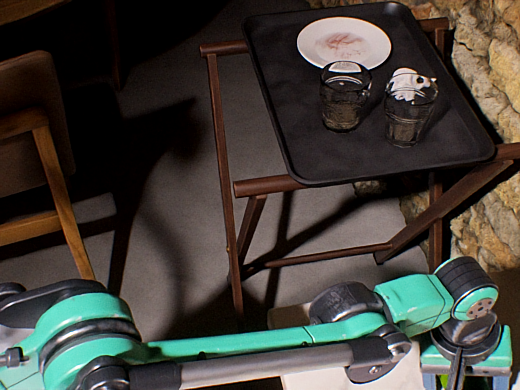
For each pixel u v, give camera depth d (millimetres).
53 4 1489
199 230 2037
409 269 1947
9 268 1940
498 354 617
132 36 2693
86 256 1643
